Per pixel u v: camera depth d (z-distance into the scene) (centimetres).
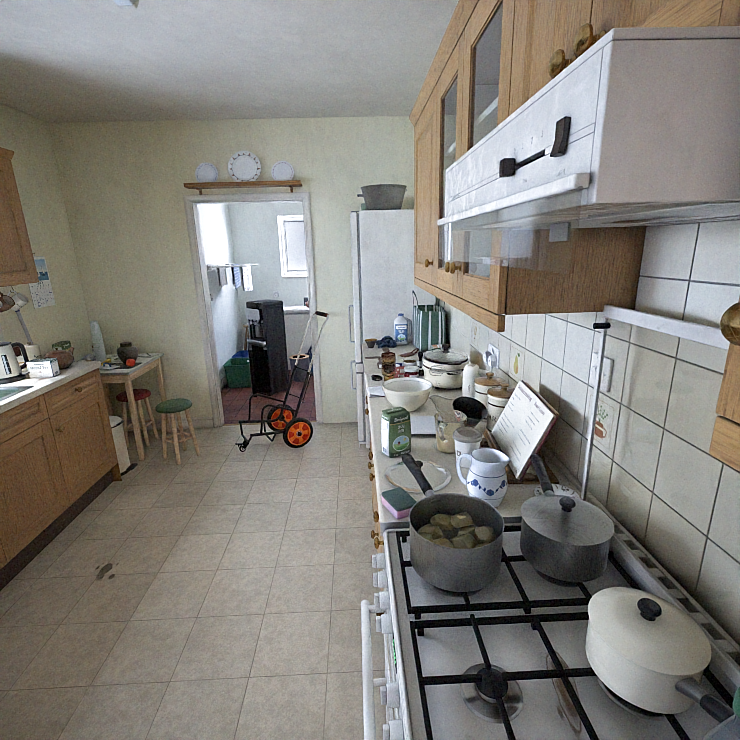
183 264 370.5
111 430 307.7
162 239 364.3
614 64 32.4
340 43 220.9
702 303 79.6
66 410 261.0
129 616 199.2
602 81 33.3
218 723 152.9
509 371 181.5
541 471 110.9
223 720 153.8
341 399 409.1
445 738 64.3
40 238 325.2
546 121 42.9
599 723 65.8
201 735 149.2
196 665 174.6
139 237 363.2
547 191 39.7
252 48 223.7
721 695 67.6
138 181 351.5
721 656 68.6
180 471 330.6
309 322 380.7
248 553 238.6
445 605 84.7
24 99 286.7
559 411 137.8
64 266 351.1
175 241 365.1
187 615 198.9
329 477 315.8
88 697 163.2
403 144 351.1
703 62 32.6
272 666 173.3
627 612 68.6
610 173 34.5
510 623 81.6
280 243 606.4
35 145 323.4
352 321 389.1
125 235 362.4
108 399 390.3
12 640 188.4
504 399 155.3
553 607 86.9
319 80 268.4
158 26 199.5
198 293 376.0
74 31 201.9
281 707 157.7
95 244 363.5
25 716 157.0
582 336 122.1
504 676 69.6
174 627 192.7
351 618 194.8
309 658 176.3
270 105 311.9
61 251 348.1
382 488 128.5
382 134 348.5
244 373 523.9
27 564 234.2
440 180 157.4
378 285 317.2
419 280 214.6
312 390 512.5
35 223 320.6
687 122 33.7
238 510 278.6
